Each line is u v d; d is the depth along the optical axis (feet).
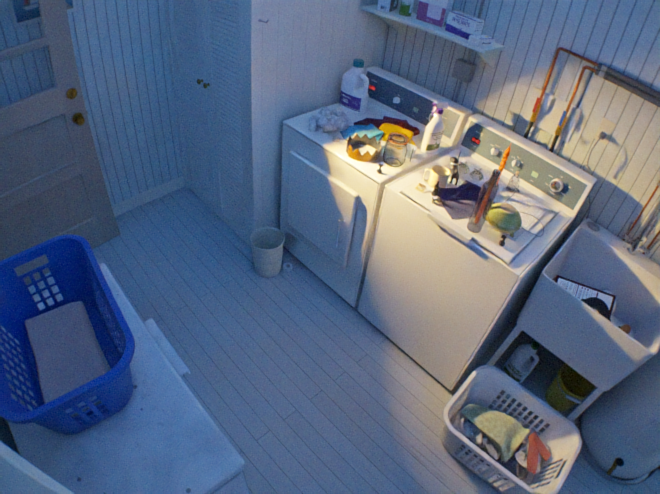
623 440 5.358
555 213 5.788
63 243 3.806
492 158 6.484
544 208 5.810
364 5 6.853
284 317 7.777
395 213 6.009
